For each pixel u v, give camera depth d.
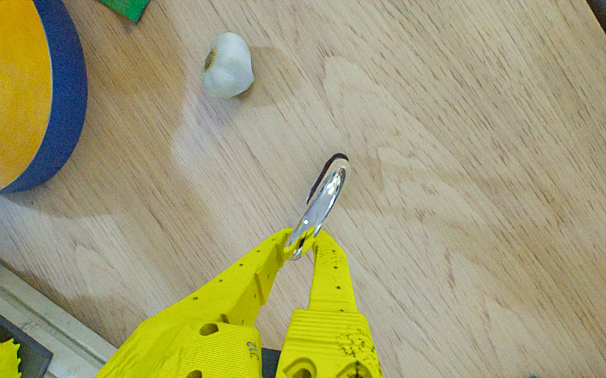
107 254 0.256
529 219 0.193
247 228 0.229
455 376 0.220
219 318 0.070
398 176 0.203
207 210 0.233
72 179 0.250
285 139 0.213
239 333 0.053
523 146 0.187
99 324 0.271
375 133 0.201
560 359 0.205
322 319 0.056
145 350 0.059
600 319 0.196
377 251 0.214
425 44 0.187
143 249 0.249
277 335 0.240
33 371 0.231
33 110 0.198
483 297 0.207
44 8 0.203
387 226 0.210
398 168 0.202
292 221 0.222
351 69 0.197
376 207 0.209
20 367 0.232
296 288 0.230
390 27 0.189
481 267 0.204
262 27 0.202
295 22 0.198
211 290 0.082
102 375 0.054
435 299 0.213
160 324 0.065
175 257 0.245
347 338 0.050
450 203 0.200
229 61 0.170
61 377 0.235
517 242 0.197
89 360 0.254
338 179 0.076
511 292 0.203
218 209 0.231
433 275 0.210
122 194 0.244
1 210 0.268
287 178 0.217
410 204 0.205
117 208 0.247
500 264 0.201
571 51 0.174
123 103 0.230
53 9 0.211
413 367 0.225
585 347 0.201
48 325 0.259
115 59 0.225
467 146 0.193
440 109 0.192
